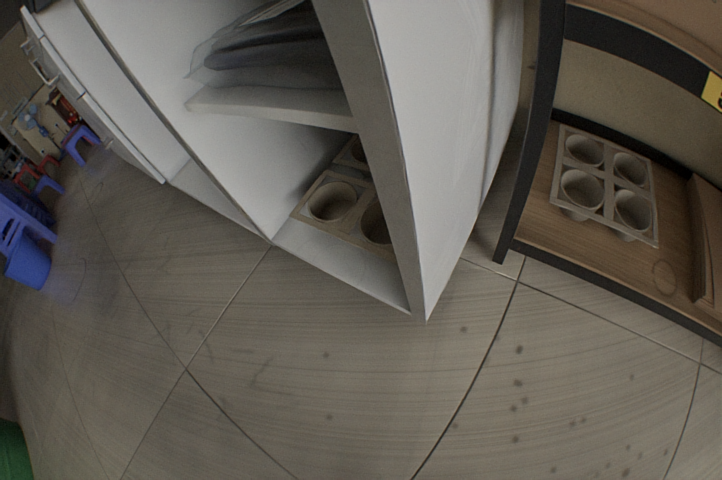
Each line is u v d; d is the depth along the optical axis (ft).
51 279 3.294
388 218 0.632
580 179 1.293
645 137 1.214
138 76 0.780
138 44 0.716
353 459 1.264
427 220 0.694
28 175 16.790
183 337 1.958
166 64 0.849
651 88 0.943
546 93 0.671
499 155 1.562
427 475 1.119
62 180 6.331
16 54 7.551
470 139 0.806
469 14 0.495
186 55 0.898
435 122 0.524
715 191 0.802
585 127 1.518
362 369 1.532
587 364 1.141
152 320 2.134
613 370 1.053
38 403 1.981
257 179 1.484
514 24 0.995
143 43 0.730
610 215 1.077
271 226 1.701
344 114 0.587
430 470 1.131
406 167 0.482
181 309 2.105
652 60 0.341
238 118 1.240
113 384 1.882
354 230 1.606
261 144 1.416
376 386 1.460
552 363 1.226
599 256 1.132
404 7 0.305
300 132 1.607
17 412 1.990
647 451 0.672
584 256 1.164
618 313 1.198
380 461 1.225
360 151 1.839
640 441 0.738
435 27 0.392
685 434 0.551
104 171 4.588
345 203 1.717
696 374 0.712
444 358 1.440
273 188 1.604
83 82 1.443
